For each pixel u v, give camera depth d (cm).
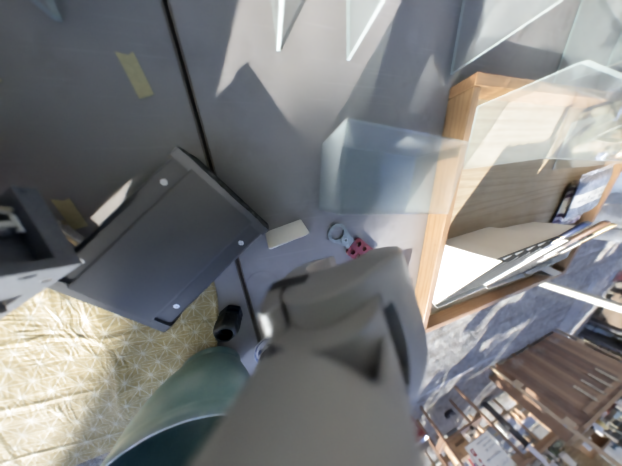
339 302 6.3
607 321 374.5
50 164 14.4
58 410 21.0
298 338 6.1
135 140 15.5
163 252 14.8
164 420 14.3
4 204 10.6
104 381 21.6
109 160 15.4
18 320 17.0
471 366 246.2
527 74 27.4
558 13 25.6
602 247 260.9
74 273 13.2
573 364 265.4
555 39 26.9
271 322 6.6
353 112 20.8
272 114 18.2
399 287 8.5
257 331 28.2
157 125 15.7
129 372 22.0
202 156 17.5
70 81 13.3
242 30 15.4
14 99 12.8
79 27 12.7
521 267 34.5
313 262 13.6
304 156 20.6
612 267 315.2
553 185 39.2
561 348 290.6
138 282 14.8
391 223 28.5
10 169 13.8
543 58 27.4
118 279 14.2
